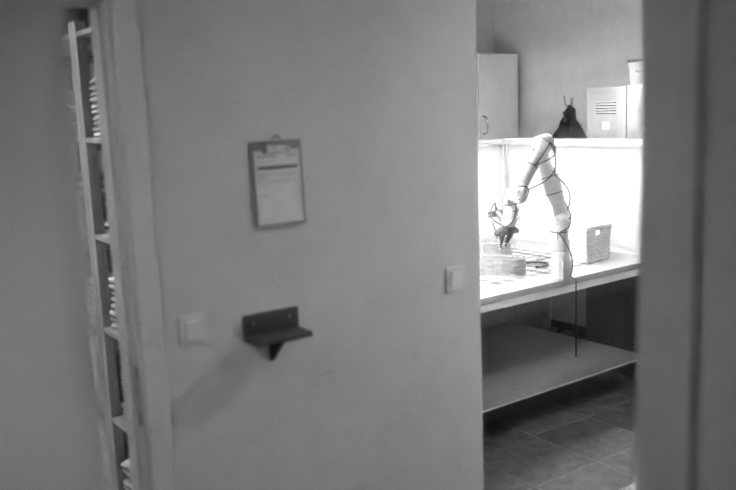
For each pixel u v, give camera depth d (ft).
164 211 7.268
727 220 3.687
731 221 3.673
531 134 20.608
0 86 1.985
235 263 7.721
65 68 2.100
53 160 2.074
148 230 7.164
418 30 8.627
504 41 20.959
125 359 7.450
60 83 2.098
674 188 4.076
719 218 3.716
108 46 6.887
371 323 8.706
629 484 12.439
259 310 7.922
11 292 2.052
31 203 2.056
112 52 6.857
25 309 2.076
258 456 8.099
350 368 8.616
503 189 18.459
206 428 7.741
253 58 7.591
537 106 20.330
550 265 15.357
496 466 13.216
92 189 10.737
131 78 6.932
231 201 7.626
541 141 13.926
